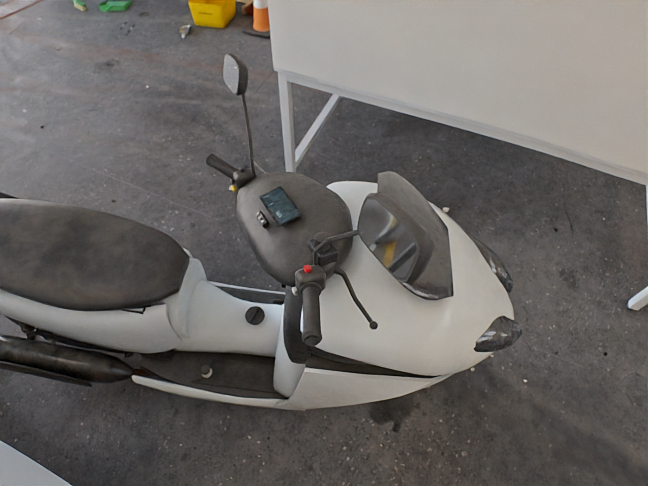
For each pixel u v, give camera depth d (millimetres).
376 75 1551
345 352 915
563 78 1272
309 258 838
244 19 3476
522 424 1664
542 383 1759
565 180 2436
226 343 1426
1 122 2742
